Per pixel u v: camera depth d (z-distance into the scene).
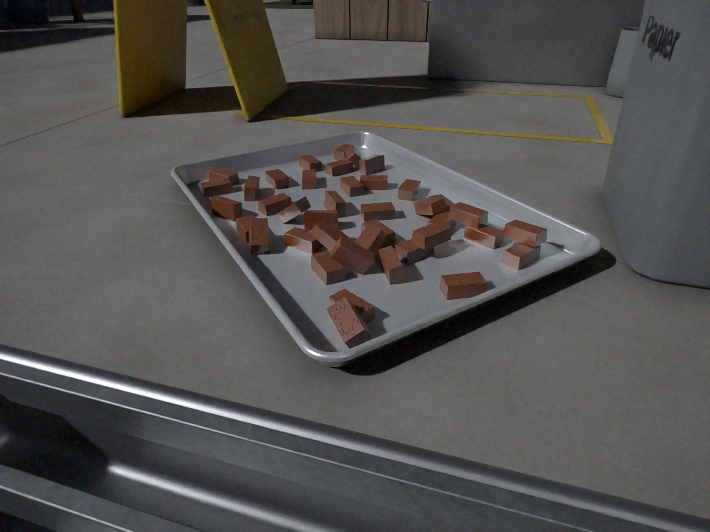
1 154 0.783
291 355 0.370
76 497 0.163
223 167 0.687
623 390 0.336
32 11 2.624
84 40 2.046
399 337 0.353
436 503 0.167
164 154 0.775
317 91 1.158
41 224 0.565
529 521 0.157
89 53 1.724
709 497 0.268
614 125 0.889
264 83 1.014
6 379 0.214
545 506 0.158
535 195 0.622
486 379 0.346
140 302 0.431
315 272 0.467
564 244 0.499
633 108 0.507
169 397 0.205
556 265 0.429
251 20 0.985
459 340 0.383
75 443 0.247
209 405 0.201
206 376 0.352
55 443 0.252
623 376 0.347
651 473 0.281
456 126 0.893
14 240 0.532
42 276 0.469
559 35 1.136
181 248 0.513
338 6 1.925
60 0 4.815
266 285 0.450
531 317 0.407
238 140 0.834
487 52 1.199
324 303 0.425
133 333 0.394
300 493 0.207
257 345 0.380
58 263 0.489
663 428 0.308
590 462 0.288
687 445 0.297
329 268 0.448
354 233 0.536
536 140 0.817
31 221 0.572
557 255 0.491
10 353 0.229
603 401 0.328
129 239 0.531
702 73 0.357
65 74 1.380
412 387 0.340
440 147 0.791
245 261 0.442
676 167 0.395
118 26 0.871
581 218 0.564
